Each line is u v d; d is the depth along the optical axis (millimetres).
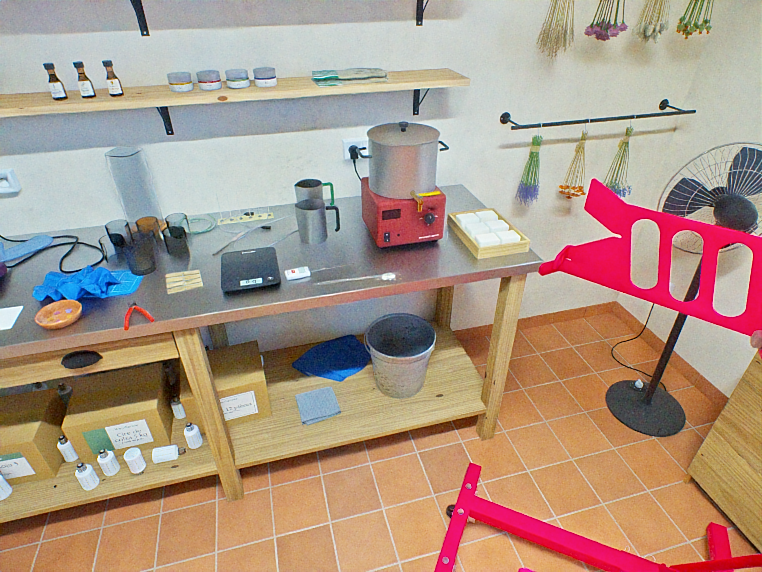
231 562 1617
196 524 1727
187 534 1697
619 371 2353
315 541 1674
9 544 1671
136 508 1778
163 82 1533
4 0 1324
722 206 1565
